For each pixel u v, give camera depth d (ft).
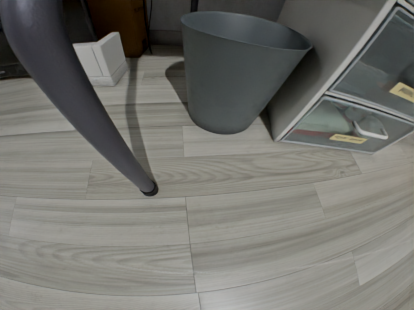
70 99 0.229
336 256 0.815
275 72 0.710
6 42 0.941
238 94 0.844
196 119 1.236
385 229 0.924
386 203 1.061
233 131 1.247
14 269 0.539
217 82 0.799
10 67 1.223
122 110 1.322
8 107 1.218
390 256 0.791
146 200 0.938
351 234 0.904
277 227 0.918
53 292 0.534
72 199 0.869
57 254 0.668
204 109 1.056
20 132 1.077
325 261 0.797
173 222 0.884
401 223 0.953
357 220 0.966
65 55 0.177
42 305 0.466
